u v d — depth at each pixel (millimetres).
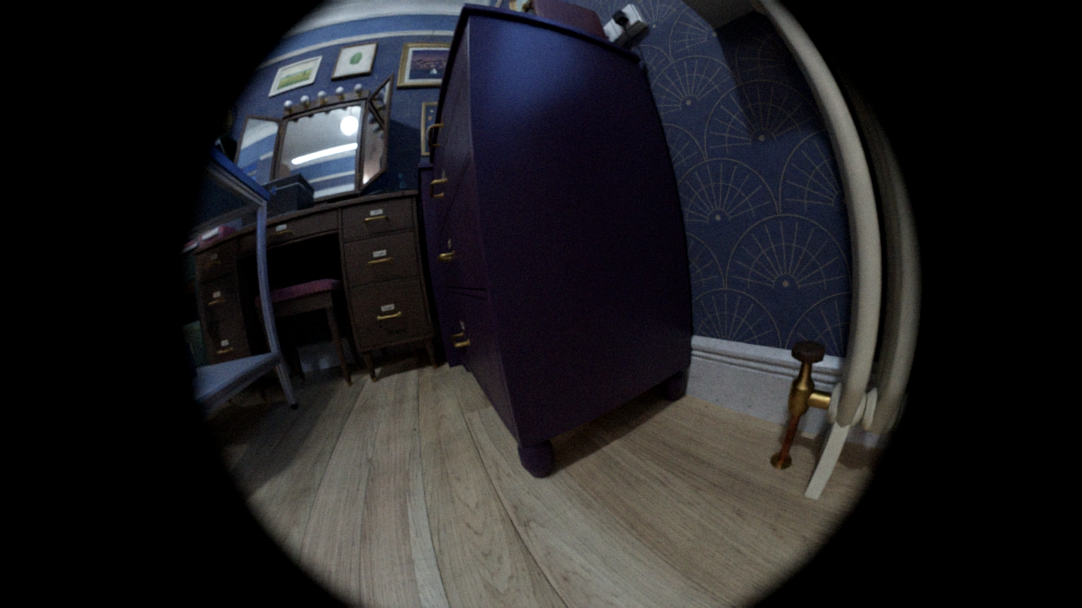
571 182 363
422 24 1124
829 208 230
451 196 493
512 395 331
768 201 331
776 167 297
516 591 162
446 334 988
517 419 336
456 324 789
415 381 872
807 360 214
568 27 338
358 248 820
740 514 199
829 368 248
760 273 375
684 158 464
